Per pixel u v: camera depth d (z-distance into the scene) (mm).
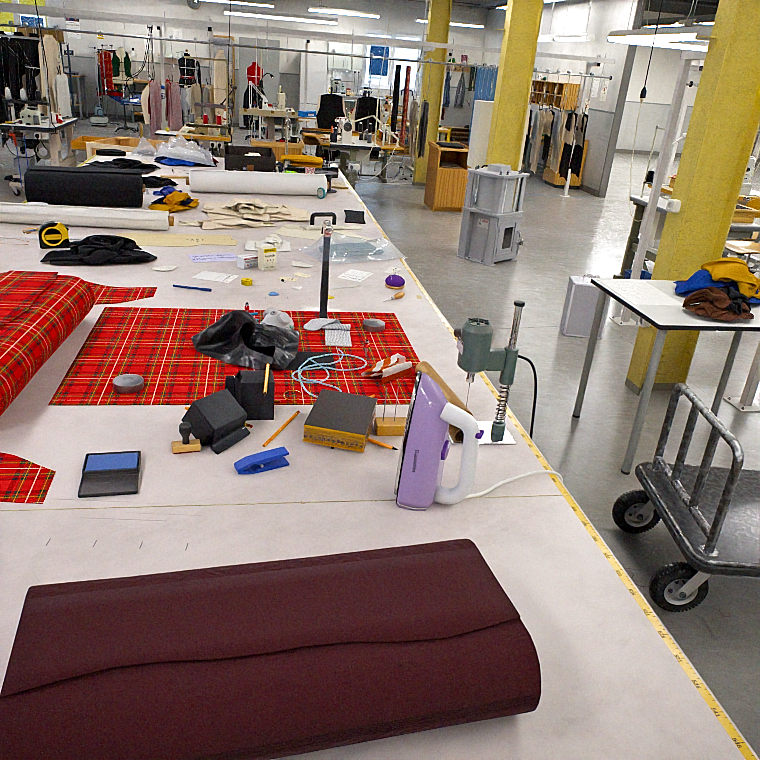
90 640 873
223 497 1396
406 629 932
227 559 1228
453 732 945
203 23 8998
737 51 3534
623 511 2872
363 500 1425
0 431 1557
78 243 2789
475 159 7135
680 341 4205
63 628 889
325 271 2313
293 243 3302
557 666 1065
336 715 846
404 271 3012
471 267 6647
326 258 2298
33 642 864
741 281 3341
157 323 2223
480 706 903
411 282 2869
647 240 5214
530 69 6751
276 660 874
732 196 3822
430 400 1344
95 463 1445
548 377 4375
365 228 3717
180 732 799
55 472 1427
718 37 3501
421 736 935
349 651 895
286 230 3525
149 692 817
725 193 3848
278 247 3198
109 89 15295
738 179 3775
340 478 1492
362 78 16787
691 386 4425
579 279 5032
